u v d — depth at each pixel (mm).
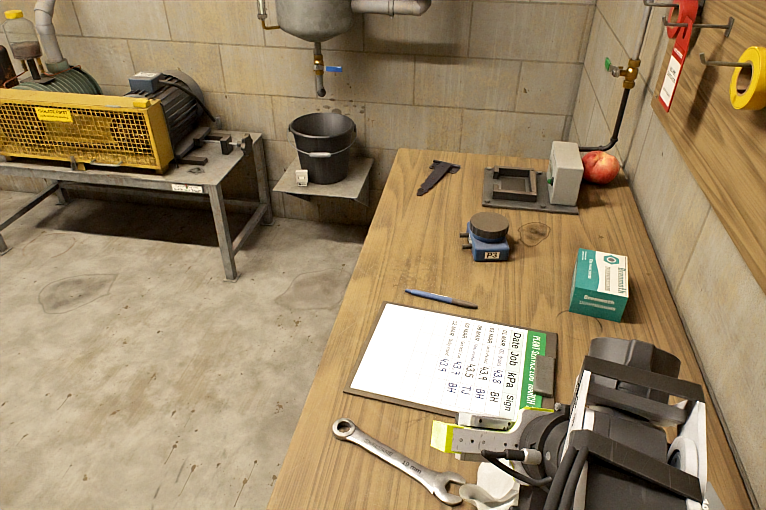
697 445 314
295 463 767
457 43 2334
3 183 3217
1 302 2425
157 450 1819
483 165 1521
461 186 1423
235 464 1778
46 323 2316
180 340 2237
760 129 777
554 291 1076
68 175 2376
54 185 3026
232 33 2479
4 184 3221
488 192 1380
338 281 2554
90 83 2565
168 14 2481
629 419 381
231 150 2518
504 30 2273
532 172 1421
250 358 2157
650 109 1336
